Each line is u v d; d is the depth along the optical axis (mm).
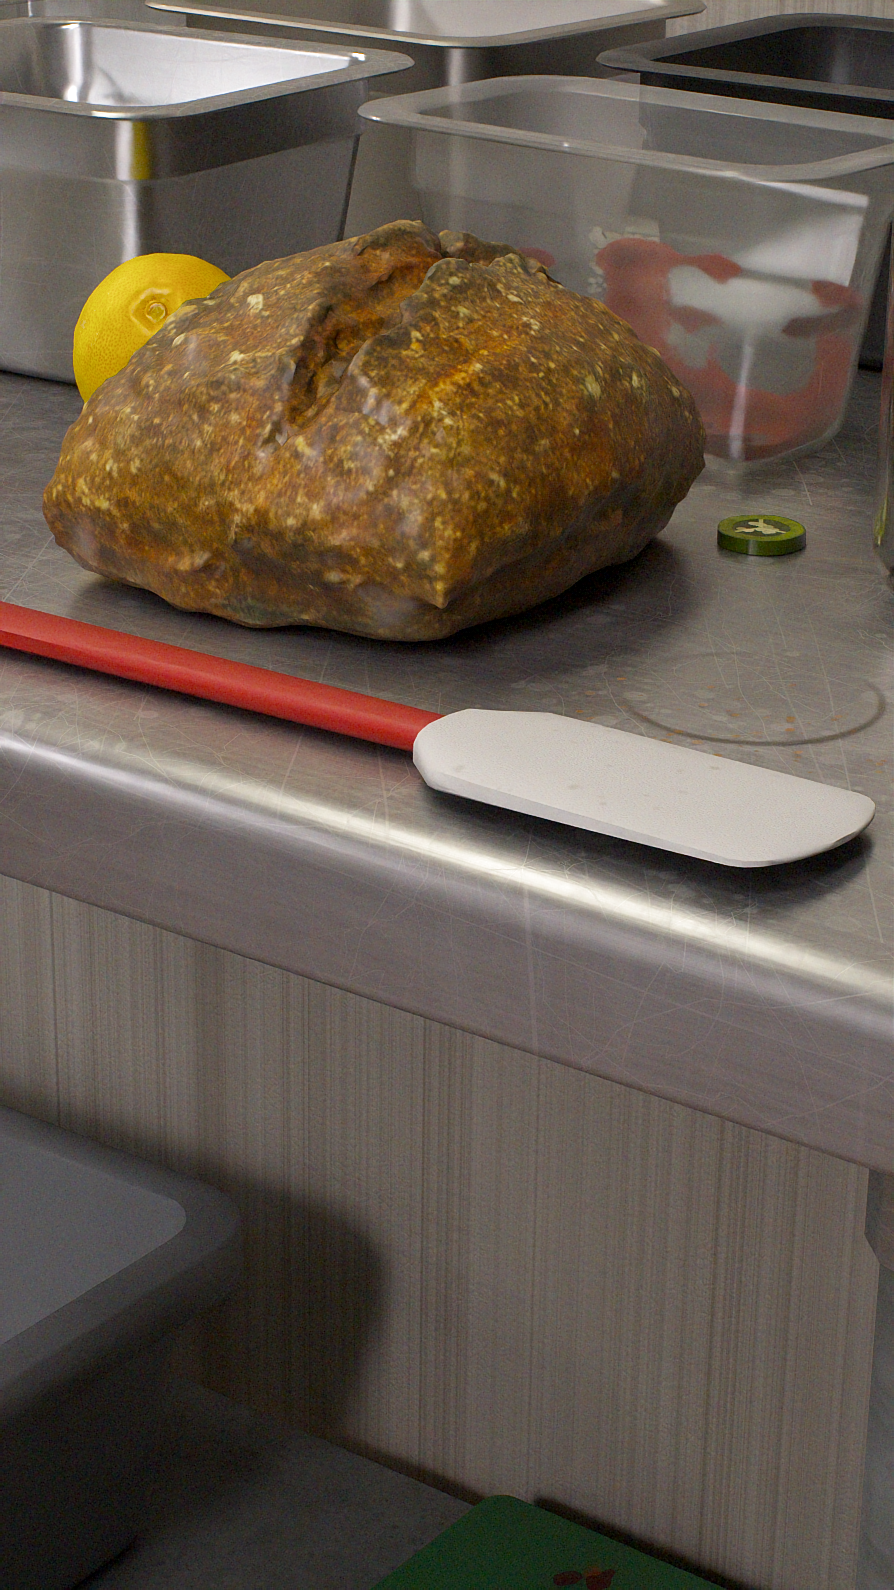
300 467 785
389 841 693
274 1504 1583
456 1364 1626
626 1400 1561
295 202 1058
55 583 852
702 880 668
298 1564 1536
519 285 832
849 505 932
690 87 1073
